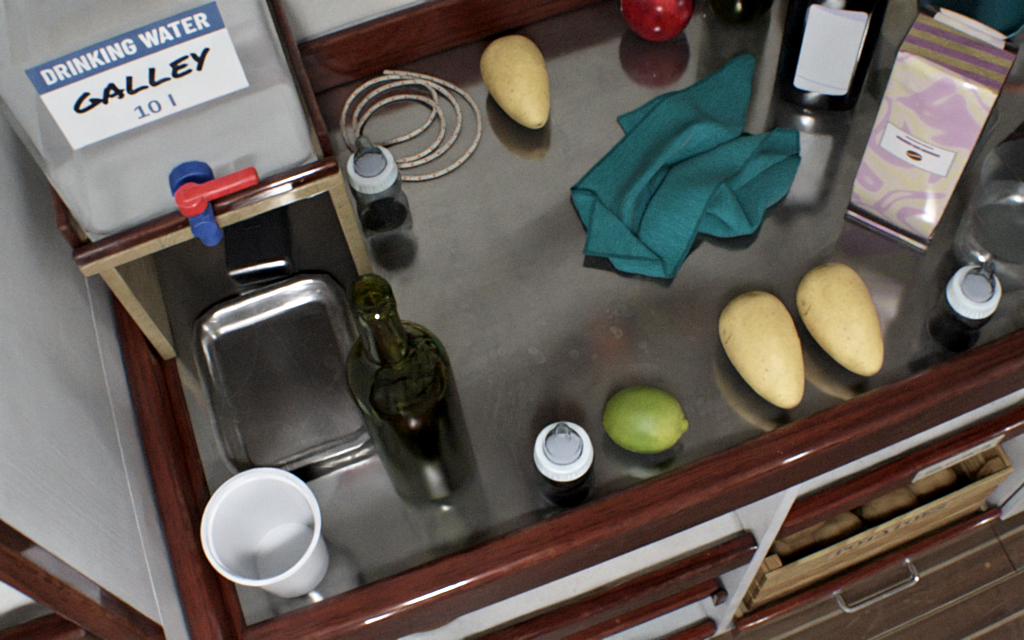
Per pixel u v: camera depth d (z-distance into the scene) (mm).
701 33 1157
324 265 1052
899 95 842
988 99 794
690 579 1254
